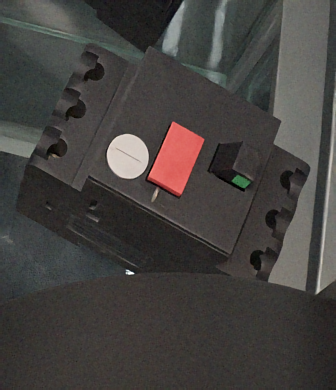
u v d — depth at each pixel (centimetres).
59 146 28.2
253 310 5.7
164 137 27.7
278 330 5.3
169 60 27.0
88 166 27.3
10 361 5.2
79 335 5.4
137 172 25.5
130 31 34.9
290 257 34.0
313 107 36.5
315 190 35.2
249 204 25.6
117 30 35.6
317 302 6.1
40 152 27.9
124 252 30.2
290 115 36.2
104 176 25.4
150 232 26.9
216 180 25.8
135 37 35.0
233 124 26.5
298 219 34.6
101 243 30.6
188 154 25.6
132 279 6.3
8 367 5.1
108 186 25.4
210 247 25.3
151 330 5.3
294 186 28.4
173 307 5.7
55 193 28.4
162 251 27.9
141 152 25.7
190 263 27.5
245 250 26.8
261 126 26.5
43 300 6.3
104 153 25.7
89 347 5.1
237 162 25.0
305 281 33.7
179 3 35.3
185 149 25.6
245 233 27.0
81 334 5.4
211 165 28.2
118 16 34.6
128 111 26.2
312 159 35.6
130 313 5.6
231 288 6.1
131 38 35.3
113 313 5.7
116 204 26.3
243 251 26.8
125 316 5.6
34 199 30.2
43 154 27.9
